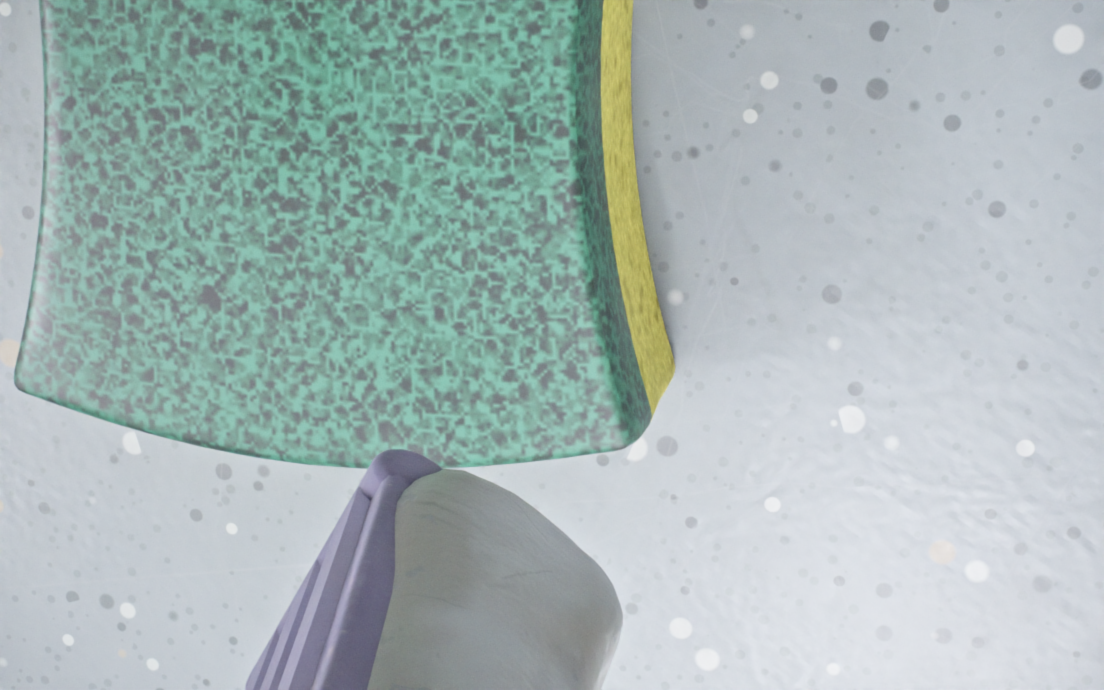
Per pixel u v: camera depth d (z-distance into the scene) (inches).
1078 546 6.68
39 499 7.90
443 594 2.32
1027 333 6.49
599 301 5.82
